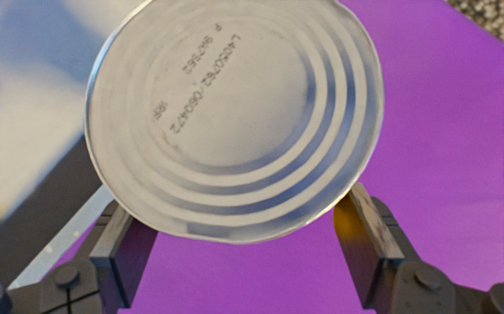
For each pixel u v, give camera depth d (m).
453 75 0.235
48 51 0.287
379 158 0.244
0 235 0.424
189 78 0.076
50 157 0.388
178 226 0.067
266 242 0.254
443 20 0.243
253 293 0.251
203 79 0.076
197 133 0.072
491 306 0.065
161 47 0.080
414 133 0.240
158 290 0.269
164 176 0.071
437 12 0.246
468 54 0.234
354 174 0.066
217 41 0.078
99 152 0.074
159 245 0.274
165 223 0.067
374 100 0.070
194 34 0.080
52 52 0.290
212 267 0.261
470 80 0.231
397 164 0.240
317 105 0.071
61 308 0.063
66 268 0.070
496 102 0.225
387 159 0.242
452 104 0.234
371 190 0.242
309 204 0.065
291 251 0.249
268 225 0.065
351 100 0.070
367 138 0.068
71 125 0.375
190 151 0.071
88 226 0.293
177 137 0.072
